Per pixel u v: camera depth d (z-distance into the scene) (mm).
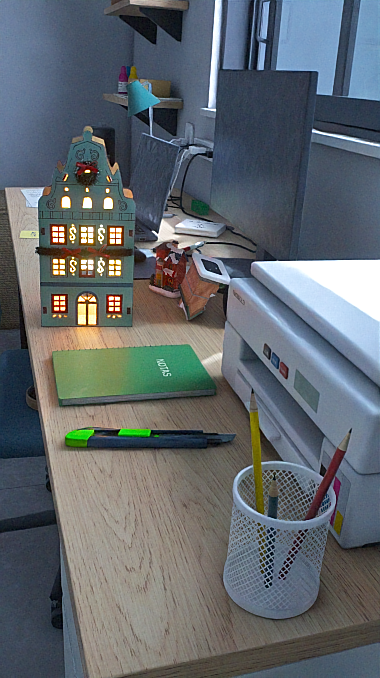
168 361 914
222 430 768
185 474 679
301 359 641
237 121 1316
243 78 1267
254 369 803
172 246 1203
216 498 643
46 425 754
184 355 937
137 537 581
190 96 2217
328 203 1351
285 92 1056
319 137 1326
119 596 513
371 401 541
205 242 1583
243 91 1270
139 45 2900
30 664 1287
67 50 2940
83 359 903
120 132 3158
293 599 495
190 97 2218
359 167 1227
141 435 722
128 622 489
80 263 1006
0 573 1521
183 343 1008
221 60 1988
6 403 1346
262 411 738
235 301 829
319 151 1373
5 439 1231
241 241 1657
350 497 555
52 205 964
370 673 533
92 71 3008
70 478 659
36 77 2947
